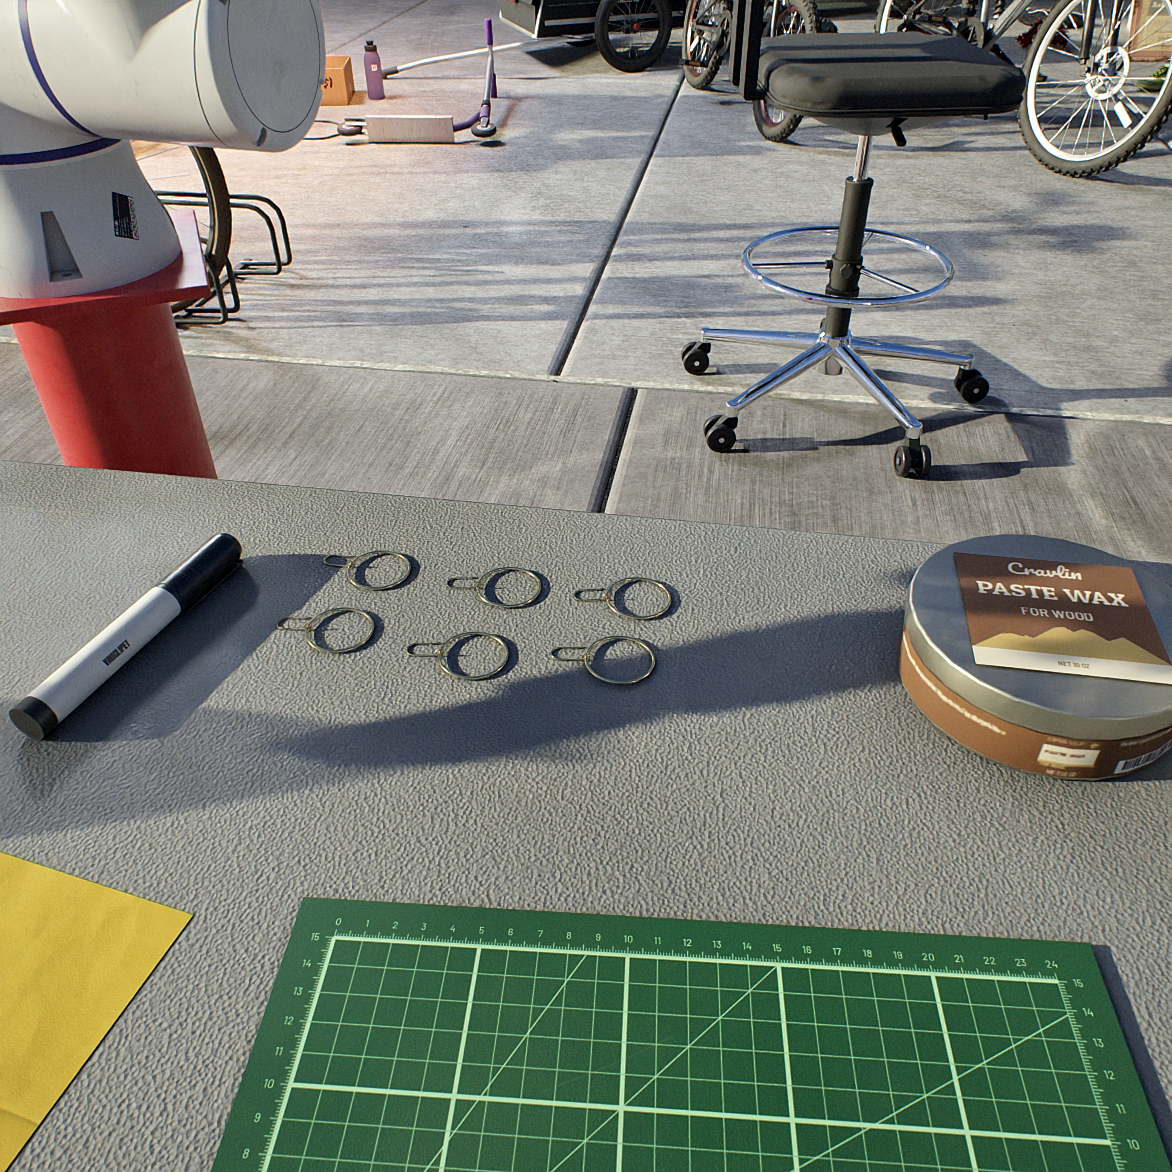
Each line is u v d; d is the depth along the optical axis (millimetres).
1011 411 2164
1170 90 3117
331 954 336
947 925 345
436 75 4901
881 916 348
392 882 360
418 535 531
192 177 3588
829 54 1772
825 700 431
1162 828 376
